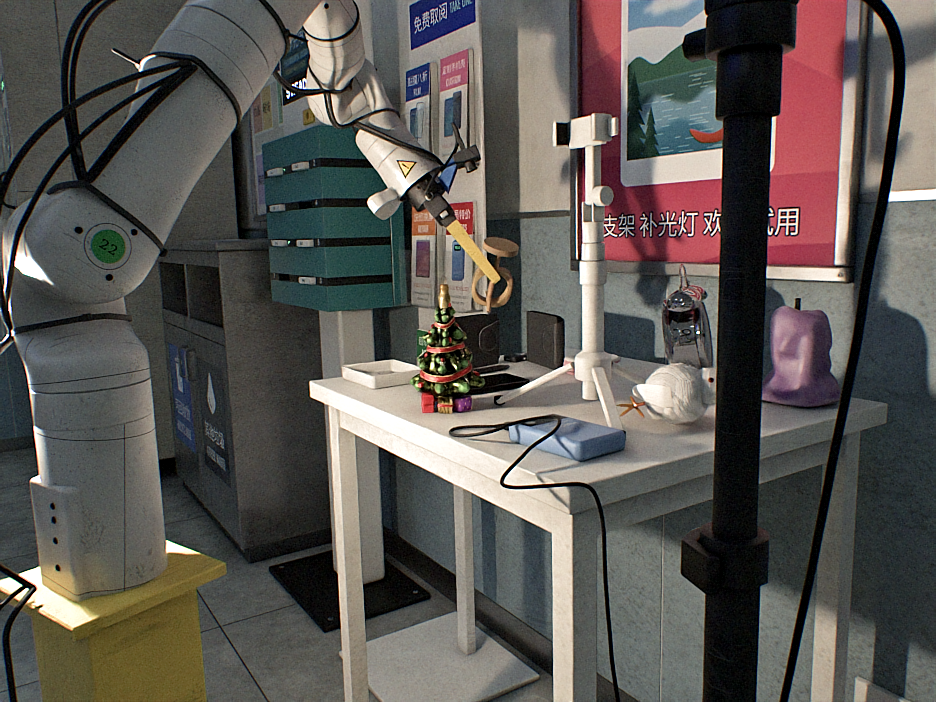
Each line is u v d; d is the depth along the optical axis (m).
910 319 0.921
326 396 1.084
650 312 1.279
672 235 1.214
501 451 0.749
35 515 0.634
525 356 1.261
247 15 0.656
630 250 1.296
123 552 0.625
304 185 1.788
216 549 2.341
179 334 2.609
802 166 1.013
